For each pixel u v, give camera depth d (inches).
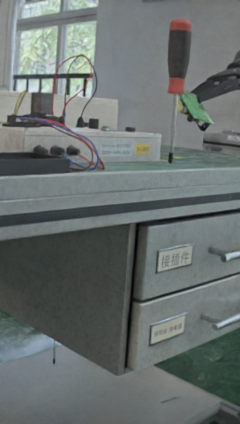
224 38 113.11
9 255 34.63
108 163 27.15
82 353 29.85
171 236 27.60
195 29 118.57
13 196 19.77
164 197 25.90
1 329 75.32
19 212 20.09
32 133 24.21
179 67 28.10
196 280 29.94
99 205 22.95
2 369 46.38
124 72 136.18
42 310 32.38
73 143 26.01
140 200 24.72
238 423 42.47
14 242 34.06
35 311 32.95
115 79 138.78
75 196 21.91
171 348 29.50
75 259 29.62
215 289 31.54
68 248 30.00
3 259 35.22
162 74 126.96
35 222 20.68
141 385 45.52
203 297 30.78
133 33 132.75
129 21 133.41
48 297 31.80
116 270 27.26
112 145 27.85
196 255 29.49
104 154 27.57
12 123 26.55
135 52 132.80
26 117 26.66
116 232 27.04
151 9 127.66
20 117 26.33
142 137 29.35
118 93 138.37
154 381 46.38
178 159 32.92
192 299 30.02
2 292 35.69
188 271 29.23
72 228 22.11
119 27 136.19
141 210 24.86
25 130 23.92
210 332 32.08
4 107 43.31
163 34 125.61
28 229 20.53
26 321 33.81
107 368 28.37
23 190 20.04
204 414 42.07
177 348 29.91
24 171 20.27
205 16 116.18
